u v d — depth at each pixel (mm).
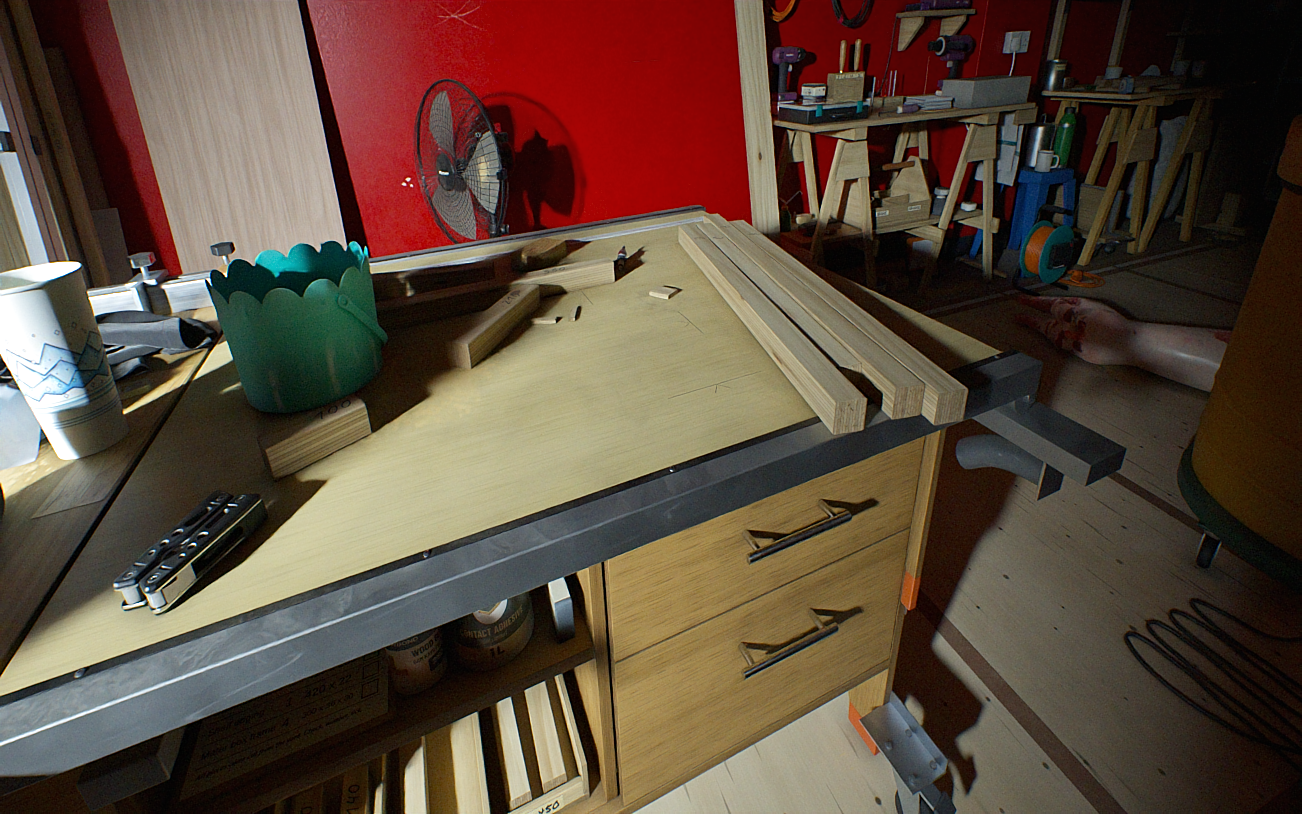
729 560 749
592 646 720
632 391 683
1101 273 3198
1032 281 3144
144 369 793
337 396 694
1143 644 1271
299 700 672
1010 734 1121
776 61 2692
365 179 2410
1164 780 1040
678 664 771
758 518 747
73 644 412
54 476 590
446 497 532
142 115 2014
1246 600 1355
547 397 680
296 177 2210
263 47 2090
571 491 531
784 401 648
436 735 911
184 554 449
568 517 495
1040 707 1163
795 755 1106
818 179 3201
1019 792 1034
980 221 3095
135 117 2085
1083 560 1479
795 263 942
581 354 774
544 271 974
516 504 519
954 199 2884
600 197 2793
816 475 581
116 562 480
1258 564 1298
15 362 567
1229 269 3154
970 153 2798
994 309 2852
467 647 688
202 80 2051
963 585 1430
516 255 1083
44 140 1828
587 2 2497
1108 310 2269
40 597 451
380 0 2233
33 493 567
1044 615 1345
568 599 712
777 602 818
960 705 1174
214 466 592
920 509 876
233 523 482
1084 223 3459
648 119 2755
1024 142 3298
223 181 2134
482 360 771
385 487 549
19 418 618
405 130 2405
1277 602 1346
